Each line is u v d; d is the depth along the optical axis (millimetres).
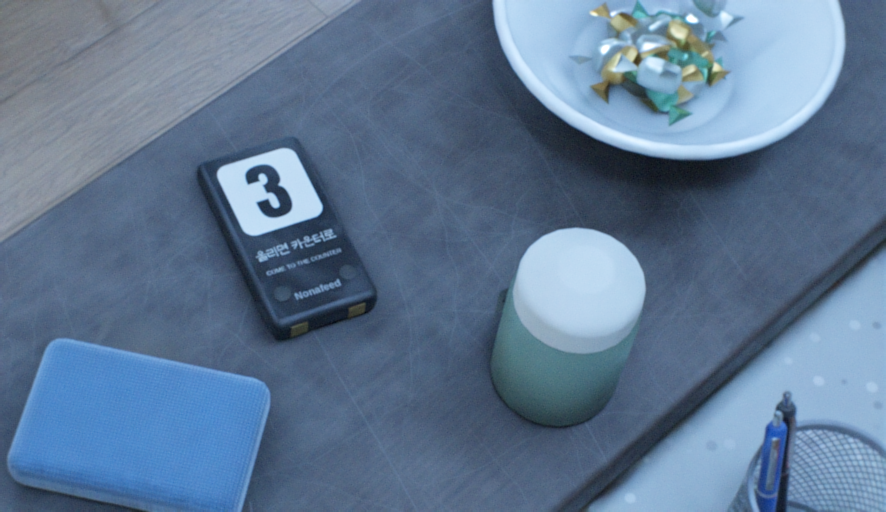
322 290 837
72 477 772
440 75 927
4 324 830
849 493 995
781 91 898
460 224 881
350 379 832
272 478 803
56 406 785
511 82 929
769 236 894
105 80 2214
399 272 864
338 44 931
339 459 810
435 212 883
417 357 841
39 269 846
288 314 828
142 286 847
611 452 825
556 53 915
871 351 1044
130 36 2252
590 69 924
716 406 1016
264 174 867
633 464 992
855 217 905
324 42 931
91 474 772
